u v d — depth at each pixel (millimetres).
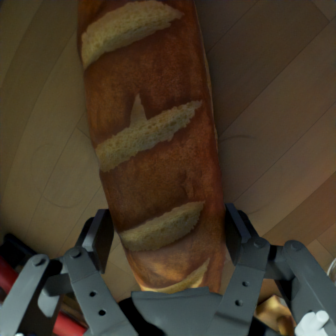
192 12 86
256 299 65
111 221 131
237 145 140
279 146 138
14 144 147
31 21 110
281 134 135
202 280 129
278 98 126
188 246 112
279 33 110
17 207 173
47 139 144
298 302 80
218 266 135
